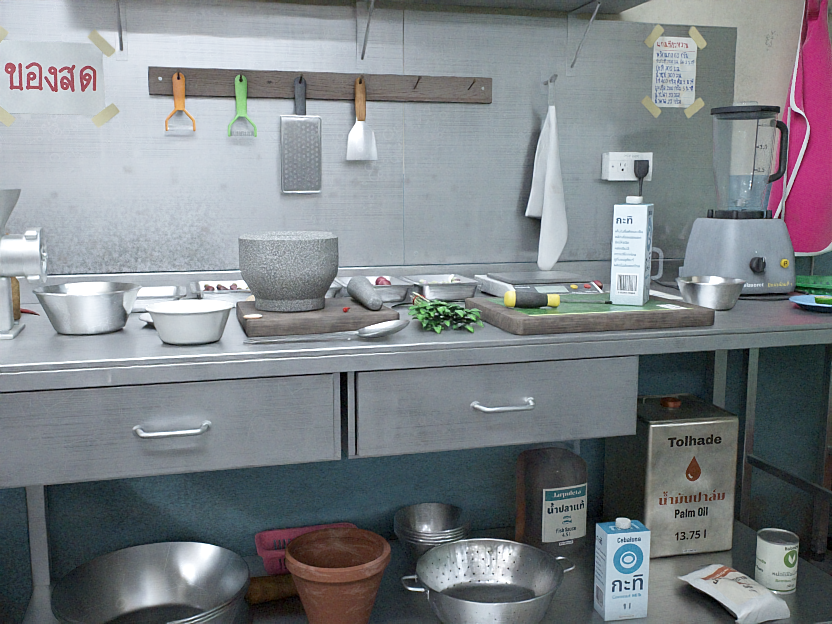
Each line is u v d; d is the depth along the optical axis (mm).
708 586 1812
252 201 1977
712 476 2027
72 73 1839
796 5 2282
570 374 1480
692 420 1996
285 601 1825
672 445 1992
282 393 1351
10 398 1246
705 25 2220
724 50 2241
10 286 1475
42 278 1458
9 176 1836
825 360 2409
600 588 1755
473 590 1839
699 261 2035
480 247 2140
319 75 1960
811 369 2460
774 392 2438
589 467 2314
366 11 1983
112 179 1891
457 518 2063
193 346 1365
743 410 2347
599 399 1502
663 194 2253
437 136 2071
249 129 1953
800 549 2541
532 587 1811
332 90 1972
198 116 1920
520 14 2086
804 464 2501
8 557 1949
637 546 1726
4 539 1941
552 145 2079
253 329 1443
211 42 1905
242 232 1981
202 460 1333
